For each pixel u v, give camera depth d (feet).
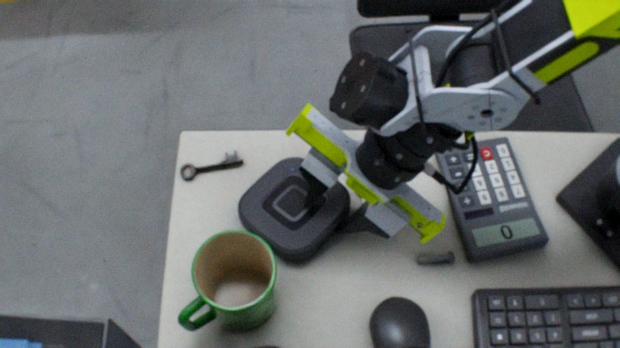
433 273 2.106
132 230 4.853
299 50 5.811
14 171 5.146
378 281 2.094
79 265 4.692
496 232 2.120
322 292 2.076
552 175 2.304
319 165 1.946
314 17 6.039
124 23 6.046
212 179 2.304
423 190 2.275
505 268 2.110
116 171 5.138
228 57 5.774
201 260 1.860
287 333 2.002
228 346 1.979
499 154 2.298
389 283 2.090
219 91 5.564
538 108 3.555
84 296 4.558
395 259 2.135
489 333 1.934
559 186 2.279
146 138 5.308
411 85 1.612
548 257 2.127
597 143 2.382
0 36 6.027
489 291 2.022
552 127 3.489
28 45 5.937
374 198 1.878
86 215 4.922
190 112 5.446
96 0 6.245
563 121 3.517
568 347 1.898
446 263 2.124
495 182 2.234
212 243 1.867
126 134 5.333
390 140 1.764
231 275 2.086
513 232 2.115
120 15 6.109
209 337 1.994
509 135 2.401
